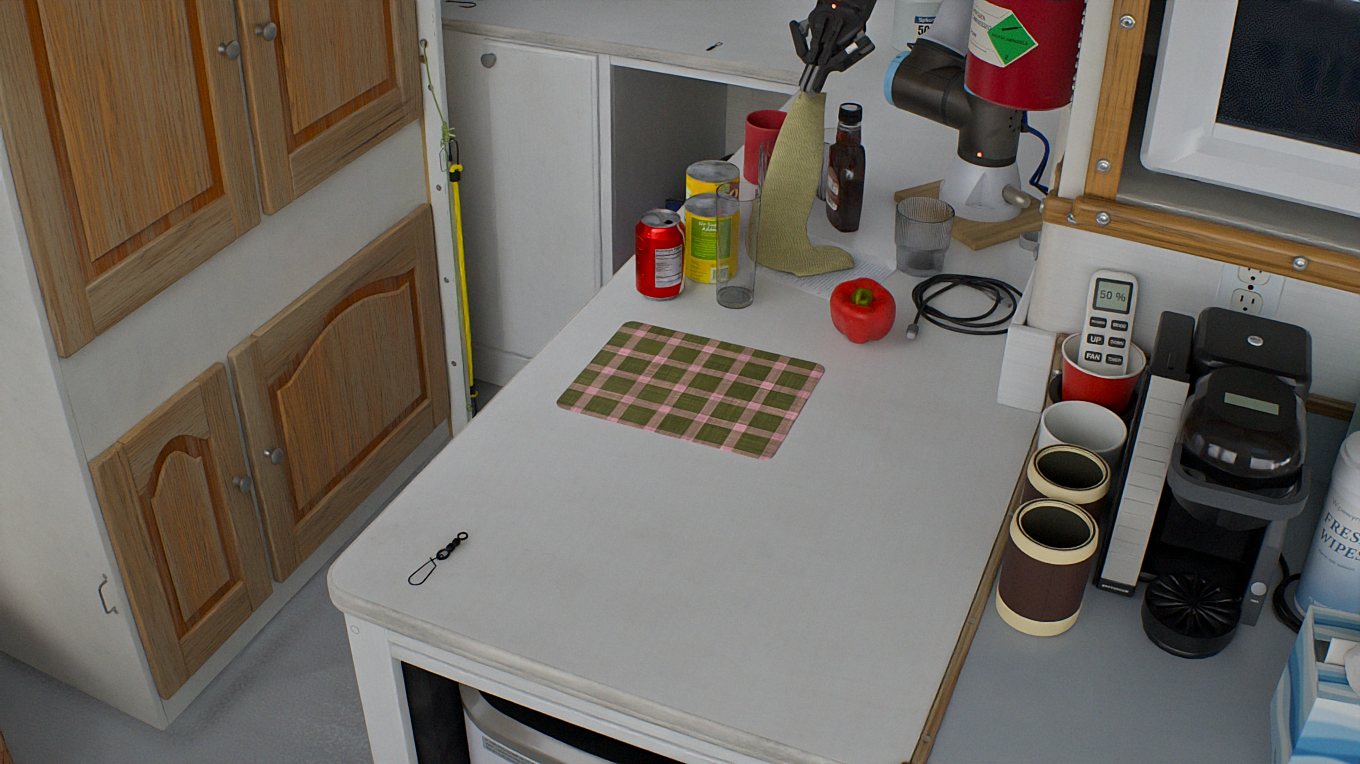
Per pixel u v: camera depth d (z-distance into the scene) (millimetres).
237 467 2329
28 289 1806
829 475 1482
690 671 1235
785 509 1433
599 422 1562
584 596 1318
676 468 1491
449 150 2667
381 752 1476
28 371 1911
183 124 1994
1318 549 1244
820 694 1211
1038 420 1570
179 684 2301
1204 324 1272
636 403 1592
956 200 1968
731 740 1181
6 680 2401
